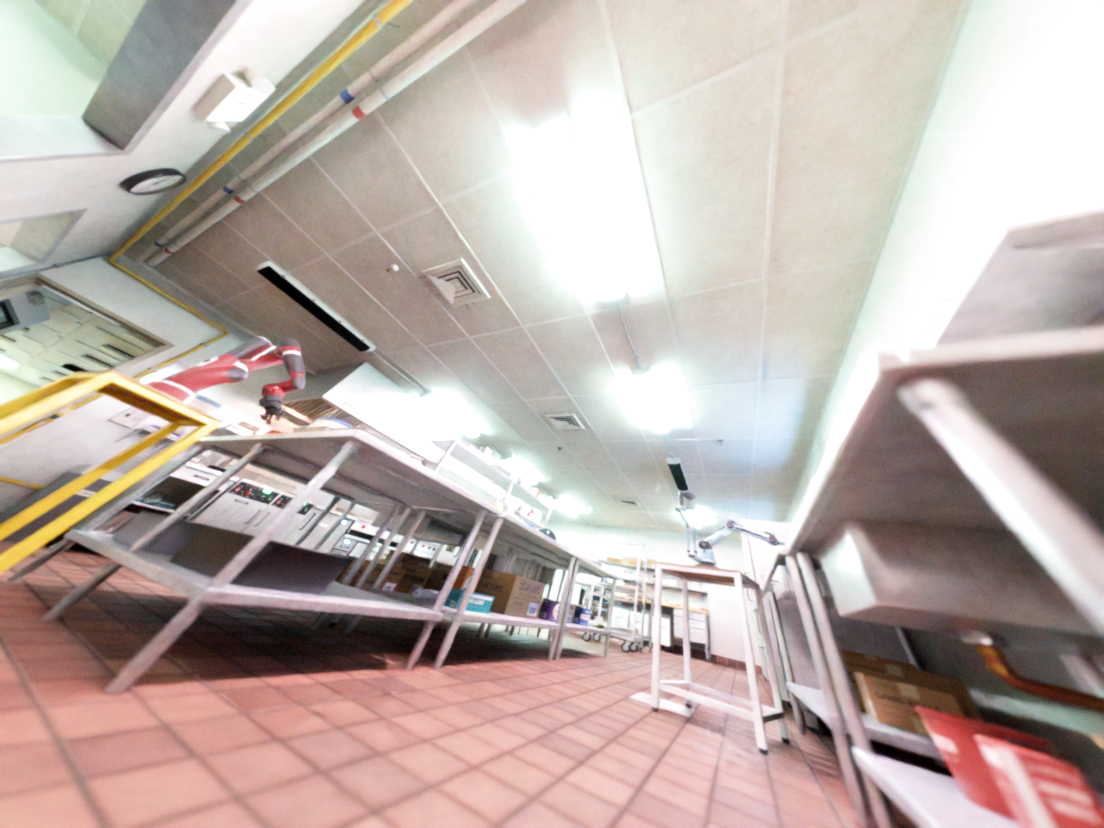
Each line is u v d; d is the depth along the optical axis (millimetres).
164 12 1091
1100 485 581
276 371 4045
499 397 3948
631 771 887
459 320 2920
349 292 2891
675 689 1564
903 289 1646
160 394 1348
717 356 2683
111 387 1394
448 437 4864
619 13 1260
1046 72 905
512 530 2251
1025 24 941
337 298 2990
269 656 1126
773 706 2516
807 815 866
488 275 2437
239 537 1106
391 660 1410
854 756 889
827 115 1385
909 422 538
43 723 563
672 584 6813
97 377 1199
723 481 4753
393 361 3716
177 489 3102
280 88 1586
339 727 773
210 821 450
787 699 1968
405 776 644
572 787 742
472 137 1705
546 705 1283
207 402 3450
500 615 2038
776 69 1302
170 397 1375
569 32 1327
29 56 1545
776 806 880
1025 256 777
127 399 1446
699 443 3953
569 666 2229
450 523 2547
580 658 2703
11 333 5685
